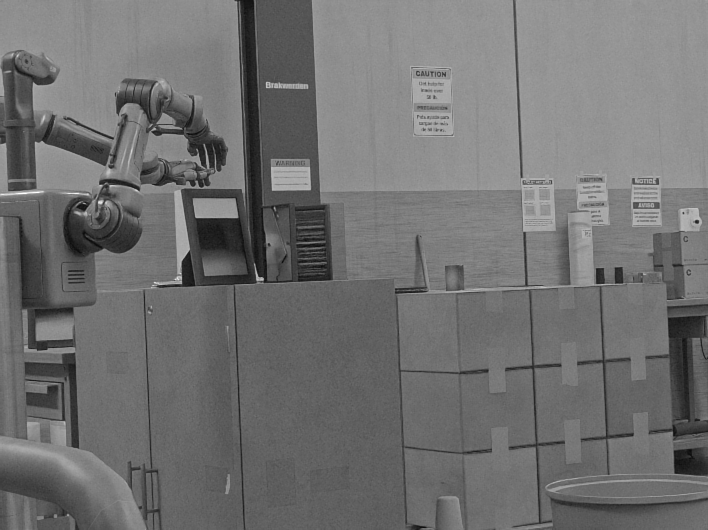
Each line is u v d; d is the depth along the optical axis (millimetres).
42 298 3395
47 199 3392
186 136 3932
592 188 9001
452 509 4586
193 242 4047
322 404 3961
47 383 4848
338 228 7576
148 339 4206
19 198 3416
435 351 5748
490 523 5682
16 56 3494
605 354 5971
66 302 3429
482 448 5674
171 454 4114
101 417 4473
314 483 3943
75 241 3434
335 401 3981
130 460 4323
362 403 4020
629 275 8318
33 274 3402
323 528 3953
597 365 5950
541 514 5798
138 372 4263
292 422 3917
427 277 8342
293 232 4015
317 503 3946
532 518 5777
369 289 4040
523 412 5769
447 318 5683
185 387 4036
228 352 3841
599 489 4115
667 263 8546
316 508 3944
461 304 5644
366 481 4020
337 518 3974
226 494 3872
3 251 3318
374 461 4033
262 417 3875
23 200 3412
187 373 4024
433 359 5760
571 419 5880
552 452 5831
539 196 8809
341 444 3986
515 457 5746
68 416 4721
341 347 3994
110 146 3790
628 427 6017
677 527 3740
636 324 6051
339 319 3993
